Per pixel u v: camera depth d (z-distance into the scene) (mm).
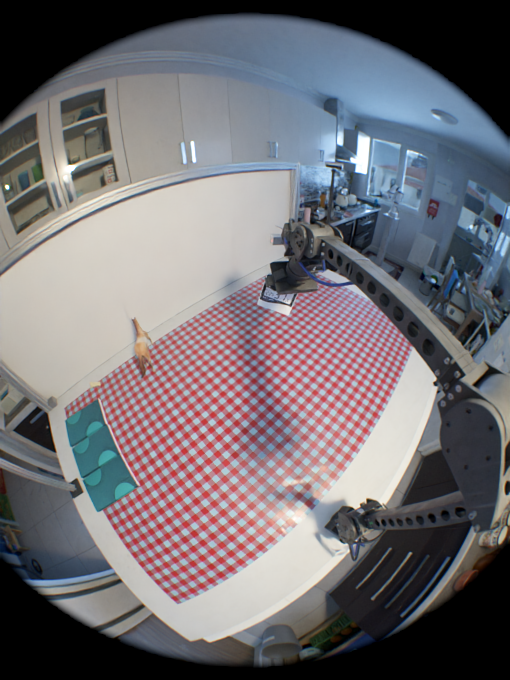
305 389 704
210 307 1015
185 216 732
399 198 1981
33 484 908
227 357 811
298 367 766
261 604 232
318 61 448
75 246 491
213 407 676
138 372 776
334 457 538
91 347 730
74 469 486
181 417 652
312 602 510
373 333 859
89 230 499
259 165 754
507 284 1155
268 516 438
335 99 1195
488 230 1710
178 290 927
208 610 210
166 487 493
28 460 592
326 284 363
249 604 233
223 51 383
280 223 1135
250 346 843
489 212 1650
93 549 690
